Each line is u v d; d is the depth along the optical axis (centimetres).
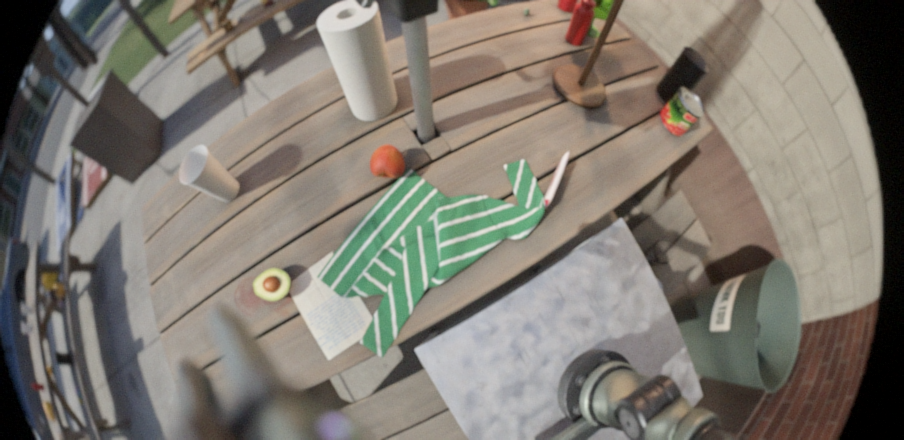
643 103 69.6
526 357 56.8
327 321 57.1
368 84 56.4
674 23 81.6
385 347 55.5
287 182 65.4
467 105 69.1
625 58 74.7
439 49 74.8
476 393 55.4
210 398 13.4
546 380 55.4
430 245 59.8
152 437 108.5
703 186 116.3
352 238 61.1
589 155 65.0
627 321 57.5
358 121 68.9
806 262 58.8
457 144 66.2
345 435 9.9
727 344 71.8
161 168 159.4
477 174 64.2
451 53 74.2
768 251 83.5
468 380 56.1
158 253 62.4
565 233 60.4
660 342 55.6
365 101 61.3
